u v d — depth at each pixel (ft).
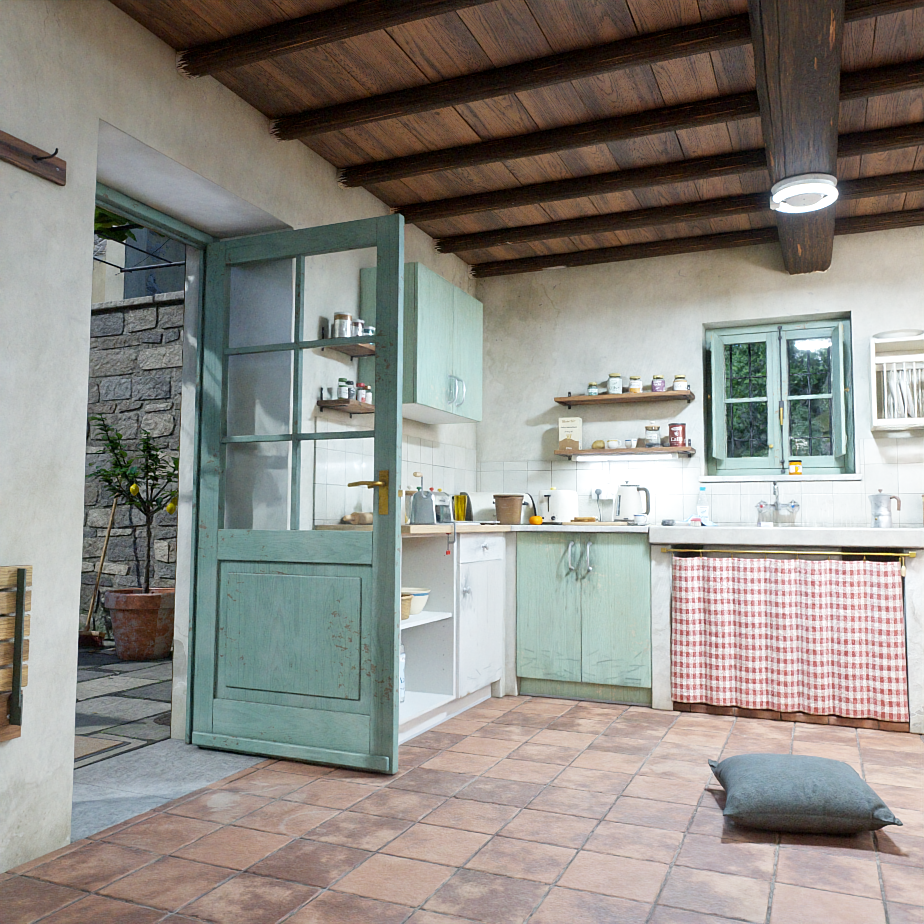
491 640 13.573
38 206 7.456
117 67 8.332
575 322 16.117
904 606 12.113
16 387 7.203
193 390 11.582
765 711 12.587
